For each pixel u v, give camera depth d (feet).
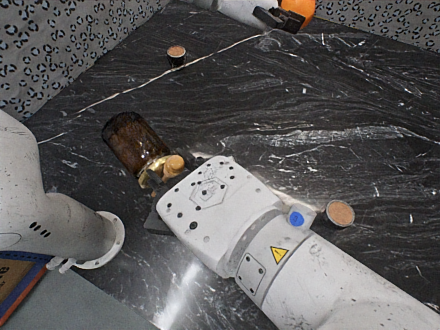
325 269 0.455
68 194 1.789
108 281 1.503
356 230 1.715
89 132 2.086
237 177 0.740
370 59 2.723
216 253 0.581
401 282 1.550
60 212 1.007
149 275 1.527
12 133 0.915
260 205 0.645
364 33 2.985
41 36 1.965
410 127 2.223
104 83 2.399
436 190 1.897
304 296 0.439
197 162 0.913
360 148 2.084
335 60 2.695
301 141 2.104
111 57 2.607
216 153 2.014
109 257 1.543
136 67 2.536
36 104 2.163
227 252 0.575
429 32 2.732
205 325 1.401
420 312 0.388
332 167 1.977
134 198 1.788
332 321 0.338
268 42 2.831
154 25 2.939
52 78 2.209
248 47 2.770
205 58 2.645
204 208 0.680
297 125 2.195
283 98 2.366
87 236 1.255
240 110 2.269
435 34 2.714
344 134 2.158
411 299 0.420
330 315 0.401
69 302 3.618
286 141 2.099
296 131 2.159
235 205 0.658
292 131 2.158
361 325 0.322
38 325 3.462
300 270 0.465
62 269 1.436
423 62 2.724
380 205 1.818
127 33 2.804
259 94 2.385
